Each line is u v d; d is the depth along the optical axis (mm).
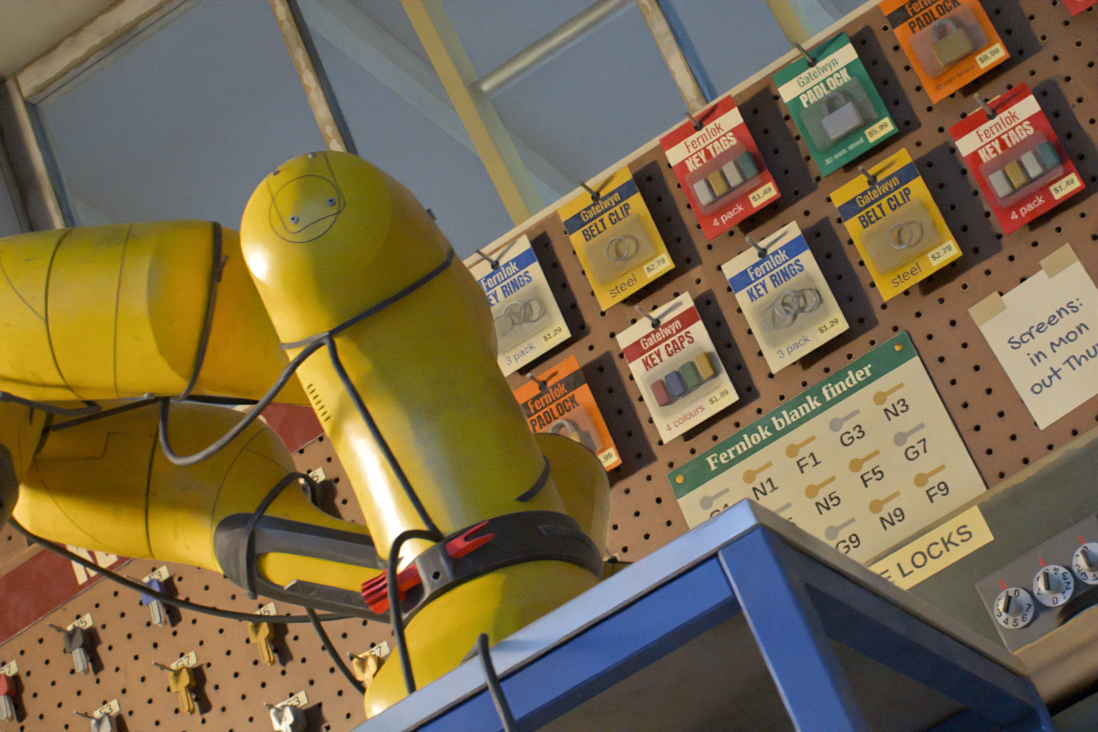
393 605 1280
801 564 1177
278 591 1653
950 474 2262
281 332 1469
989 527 2176
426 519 1400
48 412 1677
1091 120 2318
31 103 3073
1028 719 1501
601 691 1175
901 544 2205
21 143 3041
